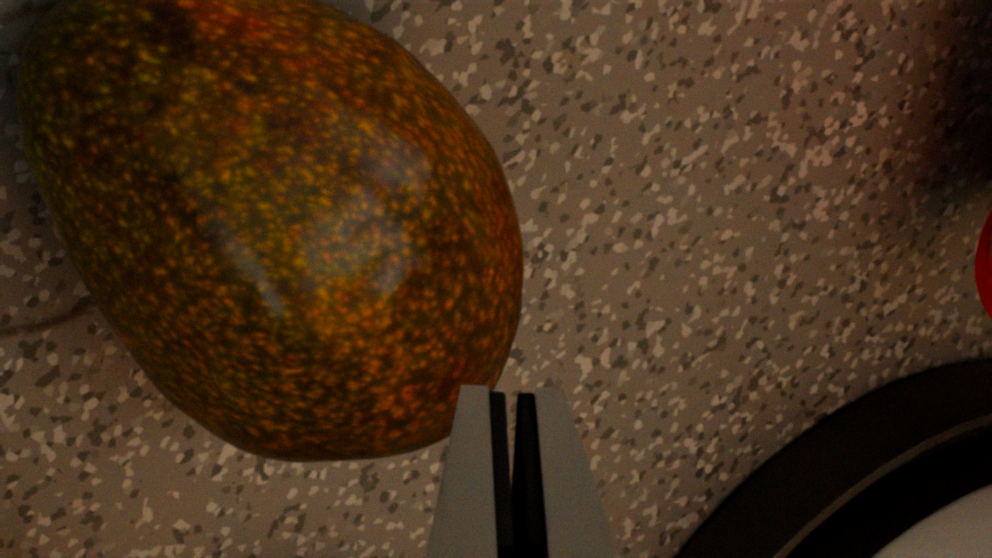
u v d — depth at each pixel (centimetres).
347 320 40.5
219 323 40.6
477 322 41.6
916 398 61.9
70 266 46.4
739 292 57.4
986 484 61.2
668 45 51.8
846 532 60.8
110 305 41.9
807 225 57.5
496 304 41.9
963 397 62.1
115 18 41.1
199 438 50.6
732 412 59.7
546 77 50.4
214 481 51.5
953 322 62.6
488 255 41.7
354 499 54.1
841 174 57.1
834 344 60.5
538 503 27.4
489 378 42.7
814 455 61.0
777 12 53.1
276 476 52.4
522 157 51.3
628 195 53.6
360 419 41.6
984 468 61.7
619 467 58.5
